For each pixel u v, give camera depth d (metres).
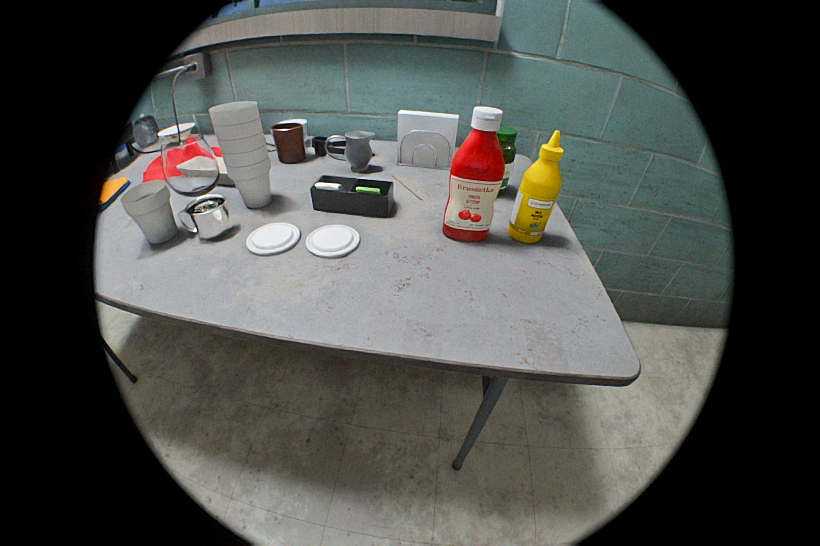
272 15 0.673
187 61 0.743
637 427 0.919
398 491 0.772
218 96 0.859
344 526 0.690
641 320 1.306
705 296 1.155
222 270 0.394
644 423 0.928
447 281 0.403
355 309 0.354
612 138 0.812
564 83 0.738
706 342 1.216
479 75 0.759
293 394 0.980
